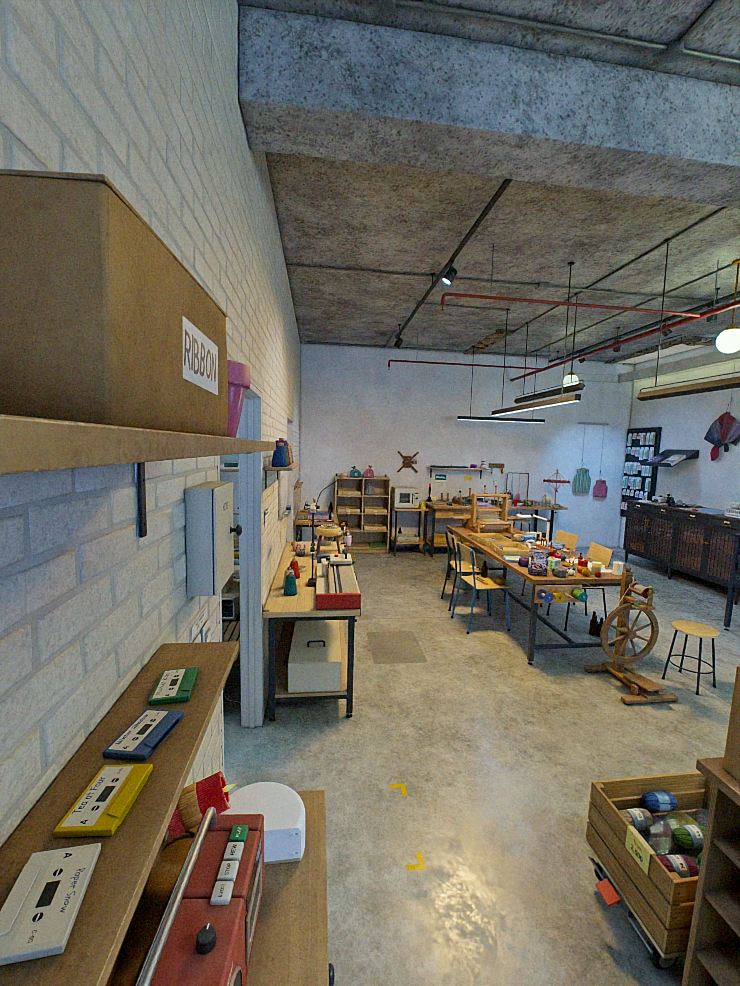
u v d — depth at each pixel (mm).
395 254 3670
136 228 268
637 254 3515
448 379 7324
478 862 1809
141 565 812
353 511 7028
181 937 585
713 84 1842
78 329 239
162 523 920
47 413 243
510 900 1653
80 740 606
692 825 1588
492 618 4502
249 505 2493
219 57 1322
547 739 2611
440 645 3848
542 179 2059
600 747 2548
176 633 1027
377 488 7371
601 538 8025
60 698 555
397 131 1773
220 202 1399
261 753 2427
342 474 6969
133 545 775
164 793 524
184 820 840
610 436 7817
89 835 459
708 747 2560
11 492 462
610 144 1815
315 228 3264
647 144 1835
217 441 387
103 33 626
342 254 3698
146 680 774
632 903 1497
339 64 1648
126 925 385
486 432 7513
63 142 543
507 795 2173
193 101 1082
